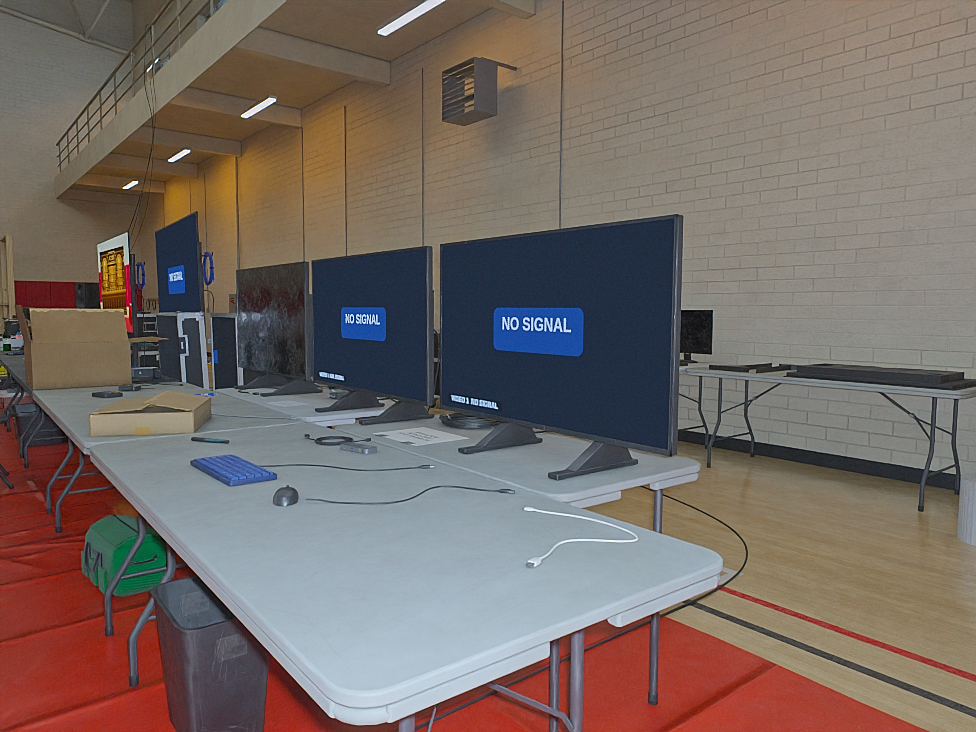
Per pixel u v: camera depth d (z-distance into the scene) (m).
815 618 2.642
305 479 1.767
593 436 1.810
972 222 4.420
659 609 1.103
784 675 2.225
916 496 4.401
